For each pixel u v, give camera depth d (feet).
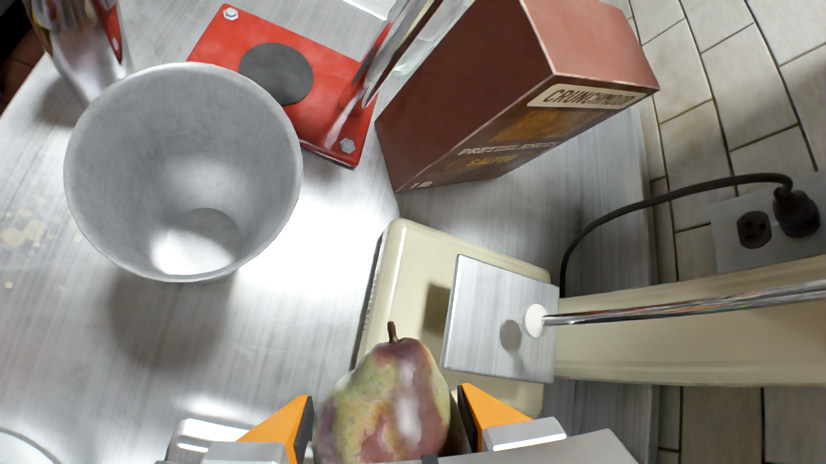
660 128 1.438
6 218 0.687
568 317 0.721
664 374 0.669
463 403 0.459
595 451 0.288
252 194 0.740
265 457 0.332
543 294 0.977
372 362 0.481
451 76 0.868
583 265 1.513
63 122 0.805
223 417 0.803
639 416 1.052
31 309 0.669
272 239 0.454
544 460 0.288
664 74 1.486
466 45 0.805
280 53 1.113
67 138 0.802
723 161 1.141
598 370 0.816
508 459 0.295
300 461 0.395
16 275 0.670
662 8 1.578
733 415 0.852
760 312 0.535
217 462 0.322
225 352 0.852
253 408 0.841
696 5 1.392
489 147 0.979
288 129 0.512
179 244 0.866
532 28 0.644
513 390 1.045
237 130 0.600
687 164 1.276
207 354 0.831
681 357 0.642
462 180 1.306
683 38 1.428
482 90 0.787
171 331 0.808
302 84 1.118
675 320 0.682
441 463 0.298
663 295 0.729
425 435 0.425
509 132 0.894
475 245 1.147
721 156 1.152
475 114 0.819
